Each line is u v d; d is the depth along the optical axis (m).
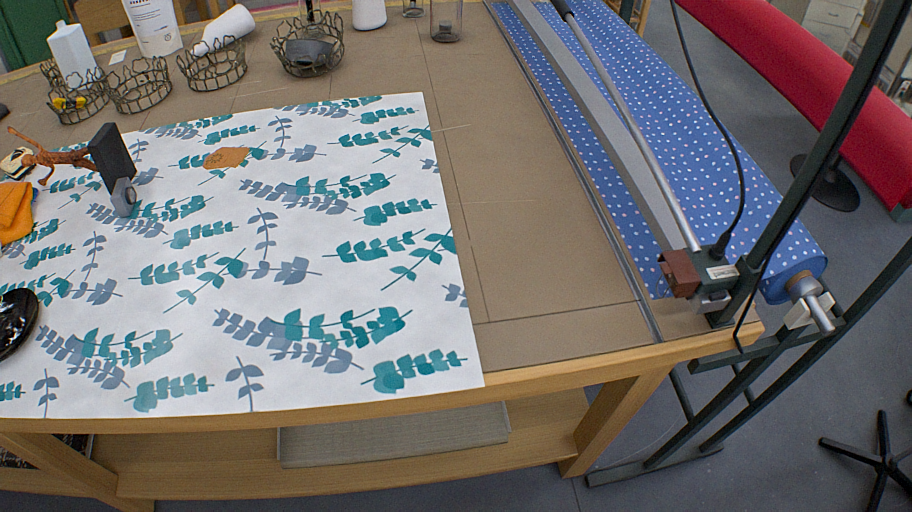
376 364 0.602
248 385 0.572
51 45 0.979
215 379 0.574
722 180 0.840
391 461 1.164
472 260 0.720
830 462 1.323
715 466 1.353
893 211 2.174
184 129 0.939
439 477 1.141
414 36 1.225
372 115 0.963
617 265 0.720
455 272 0.702
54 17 3.008
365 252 0.723
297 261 0.708
